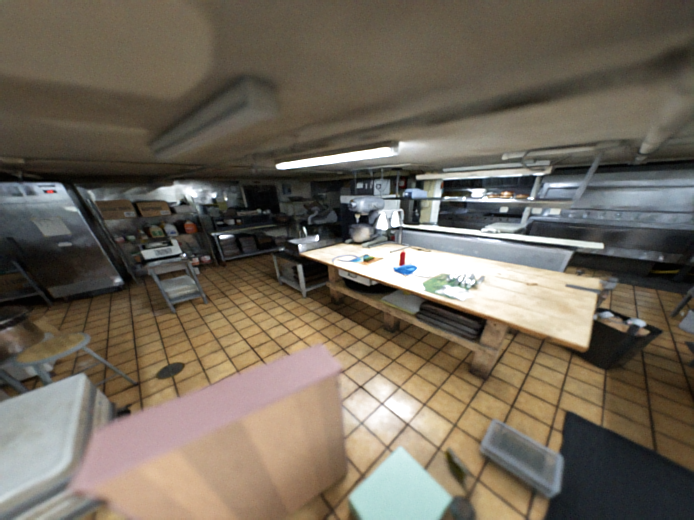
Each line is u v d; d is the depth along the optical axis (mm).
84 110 723
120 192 3559
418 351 2020
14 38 384
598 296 1531
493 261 2230
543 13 362
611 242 3486
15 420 1038
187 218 4259
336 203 6669
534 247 2110
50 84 550
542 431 1342
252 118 653
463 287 1673
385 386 1673
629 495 1055
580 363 1838
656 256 3227
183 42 405
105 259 3167
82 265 3040
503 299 1489
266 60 472
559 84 498
